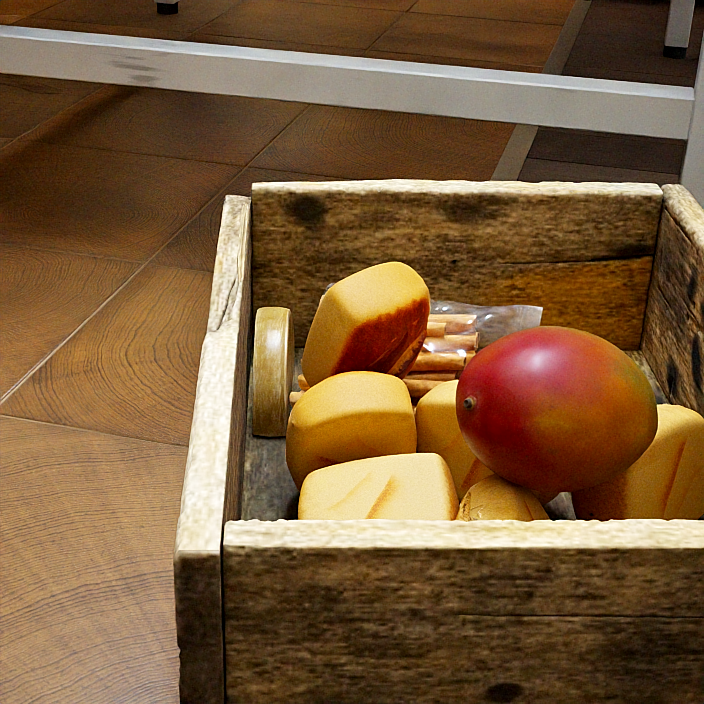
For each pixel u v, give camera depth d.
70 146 1.591
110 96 1.797
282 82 1.166
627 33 2.269
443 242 1.024
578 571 0.586
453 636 0.603
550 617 0.599
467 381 0.712
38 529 0.857
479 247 1.028
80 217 1.374
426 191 1.002
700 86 1.082
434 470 0.776
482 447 0.702
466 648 0.607
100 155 1.563
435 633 0.601
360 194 1.001
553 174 1.557
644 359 1.068
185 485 0.619
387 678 0.615
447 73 1.135
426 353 0.929
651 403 0.725
